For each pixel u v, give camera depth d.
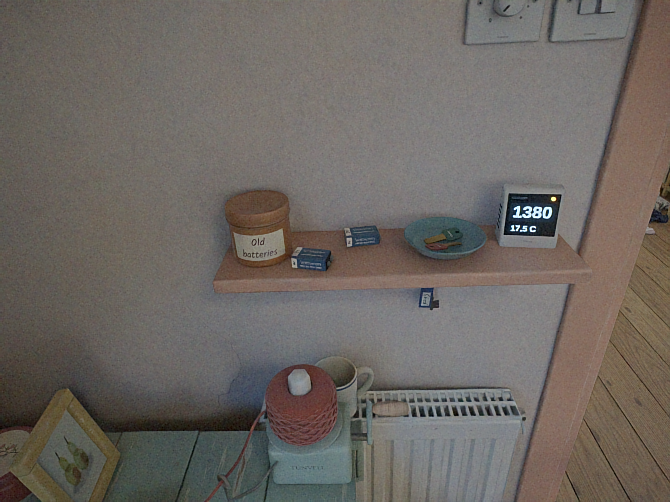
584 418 1.594
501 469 0.799
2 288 0.745
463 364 0.802
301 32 0.540
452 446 0.766
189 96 0.581
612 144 0.584
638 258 2.494
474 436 0.747
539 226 0.582
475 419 0.732
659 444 1.489
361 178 0.631
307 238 0.652
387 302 0.738
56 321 0.778
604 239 0.653
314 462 0.575
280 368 0.819
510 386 0.826
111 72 0.569
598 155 0.606
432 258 0.584
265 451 0.652
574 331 0.740
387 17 0.530
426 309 0.743
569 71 0.554
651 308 2.109
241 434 0.680
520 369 0.805
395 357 0.798
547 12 0.522
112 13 0.535
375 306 0.743
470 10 0.515
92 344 0.802
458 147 0.605
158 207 0.662
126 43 0.551
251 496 0.593
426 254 0.566
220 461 0.641
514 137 0.596
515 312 0.741
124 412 0.891
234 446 0.662
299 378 0.549
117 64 0.564
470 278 0.551
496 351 0.785
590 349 0.758
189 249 0.697
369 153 0.613
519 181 0.627
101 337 0.793
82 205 0.664
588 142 0.597
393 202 0.648
